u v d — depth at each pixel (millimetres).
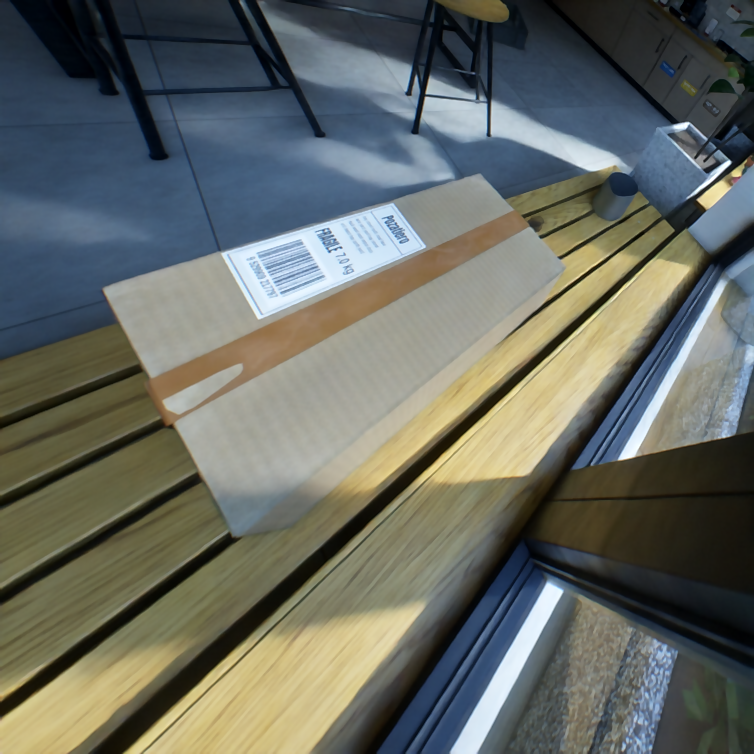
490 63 1223
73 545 258
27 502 259
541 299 553
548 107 1947
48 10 690
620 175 932
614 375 573
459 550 343
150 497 287
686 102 2782
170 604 261
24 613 233
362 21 1551
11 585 241
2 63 724
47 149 666
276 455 242
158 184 722
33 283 545
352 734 252
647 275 802
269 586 287
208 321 270
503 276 443
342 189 935
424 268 393
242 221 757
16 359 298
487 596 313
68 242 596
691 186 1239
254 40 910
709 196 1344
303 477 241
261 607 458
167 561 272
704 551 154
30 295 535
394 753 241
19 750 207
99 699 227
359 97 1210
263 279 306
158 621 254
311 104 1078
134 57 882
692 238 1039
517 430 443
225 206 759
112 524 275
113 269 602
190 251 674
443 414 432
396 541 326
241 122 914
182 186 743
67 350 315
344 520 332
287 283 314
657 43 2804
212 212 739
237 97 959
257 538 300
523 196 797
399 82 1388
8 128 657
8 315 512
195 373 247
